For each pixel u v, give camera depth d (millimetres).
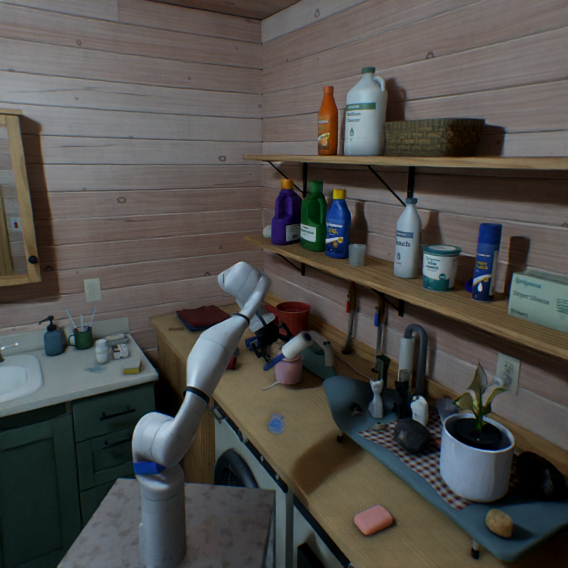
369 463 1352
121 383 1960
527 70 1307
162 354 2490
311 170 2239
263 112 2574
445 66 1528
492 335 1490
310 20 2117
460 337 1594
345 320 2143
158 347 2547
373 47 1796
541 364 1364
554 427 1357
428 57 1584
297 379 1799
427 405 1373
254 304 1177
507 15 1342
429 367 1731
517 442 1441
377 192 1861
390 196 1801
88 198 2246
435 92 1571
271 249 2122
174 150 2396
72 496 1980
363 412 1449
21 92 2037
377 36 1772
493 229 1288
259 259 2777
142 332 2516
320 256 1910
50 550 1994
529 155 1323
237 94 2499
